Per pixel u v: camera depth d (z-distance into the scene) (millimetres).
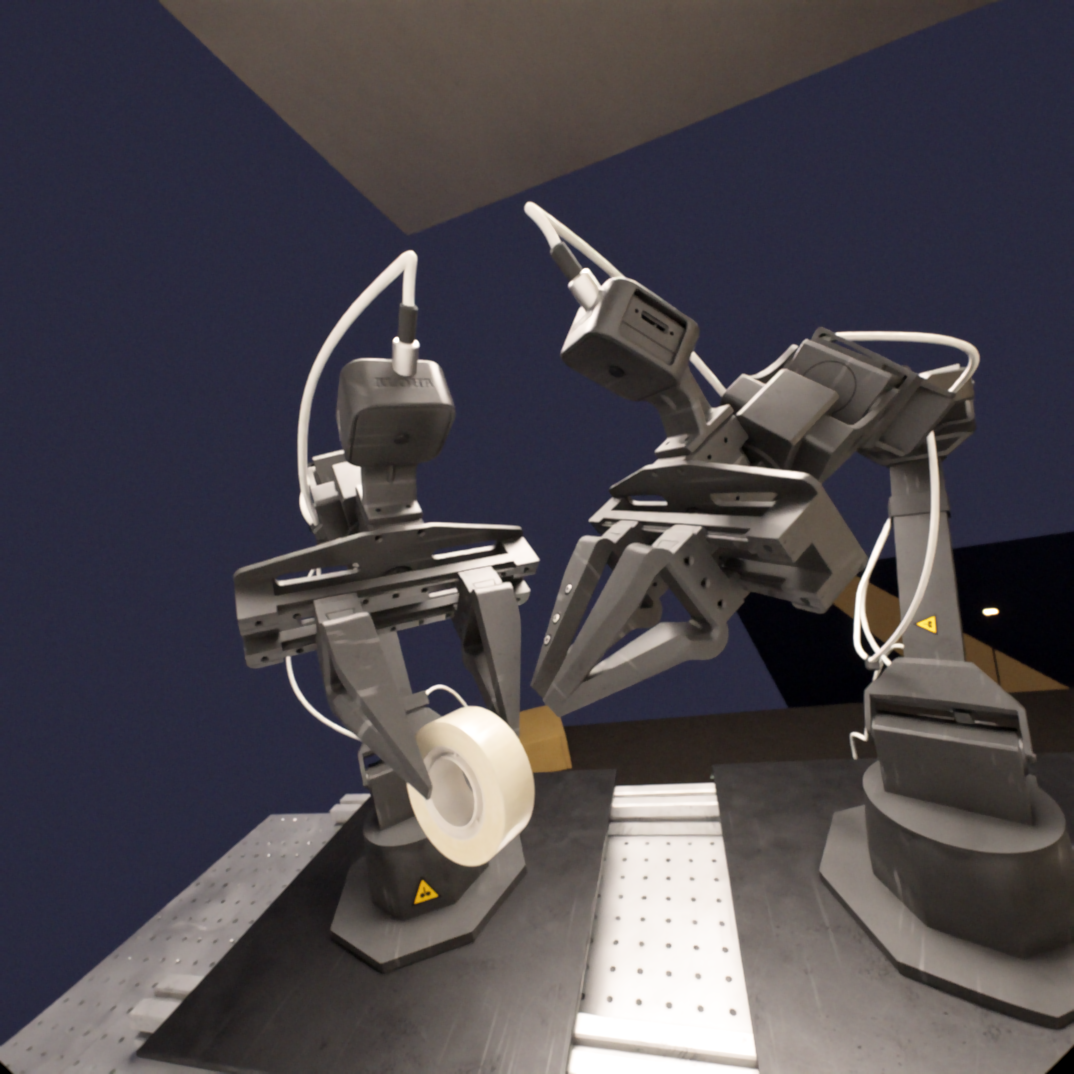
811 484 158
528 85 1761
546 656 222
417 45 1534
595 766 2128
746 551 221
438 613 268
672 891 516
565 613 226
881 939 373
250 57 1471
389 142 1886
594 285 204
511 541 288
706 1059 339
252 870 698
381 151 1922
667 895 512
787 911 419
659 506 258
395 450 233
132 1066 455
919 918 382
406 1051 373
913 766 402
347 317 211
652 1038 353
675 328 201
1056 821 359
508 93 1777
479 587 249
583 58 1701
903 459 491
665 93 1934
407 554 258
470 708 211
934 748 390
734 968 427
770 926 409
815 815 517
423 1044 376
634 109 1981
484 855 186
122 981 558
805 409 211
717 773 620
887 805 404
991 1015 320
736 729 2182
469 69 1651
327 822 776
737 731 2164
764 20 1713
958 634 412
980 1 1829
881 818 402
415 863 484
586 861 520
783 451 213
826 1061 315
